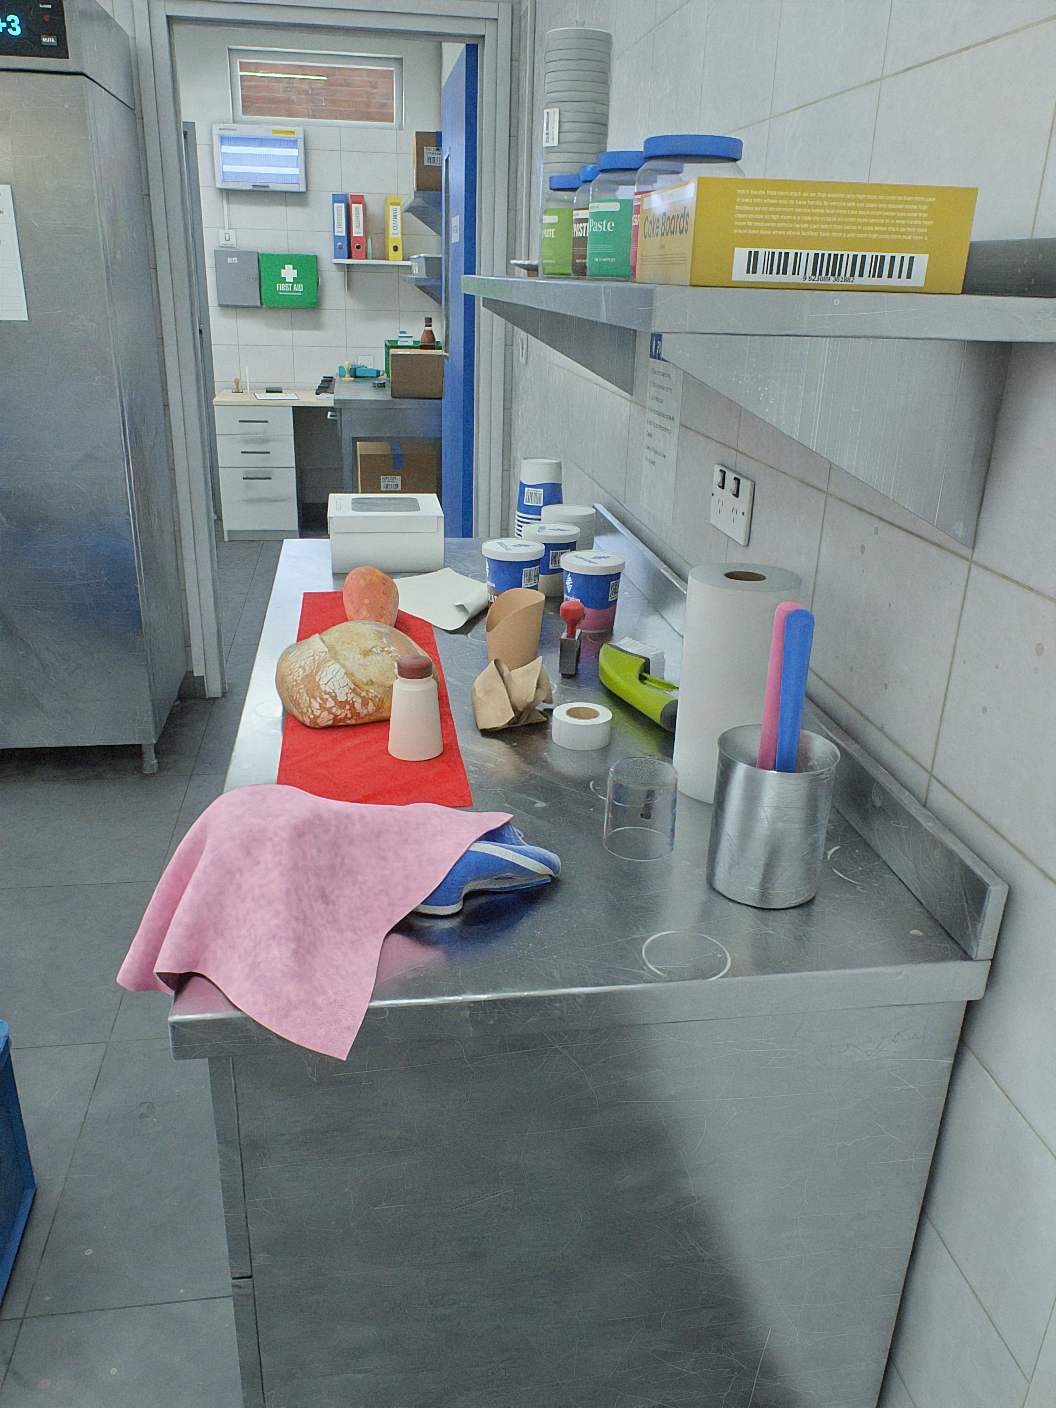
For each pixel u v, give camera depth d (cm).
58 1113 190.4
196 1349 149.6
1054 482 79.7
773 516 133.7
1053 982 81.6
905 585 101.9
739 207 73.3
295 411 597.2
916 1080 93.3
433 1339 96.4
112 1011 216.7
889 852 100.0
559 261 141.1
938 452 86.6
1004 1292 89.1
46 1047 206.2
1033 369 81.7
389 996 80.4
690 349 80.7
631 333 194.1
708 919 91.3
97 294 260.3
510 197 329.8
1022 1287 86.6
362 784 113.2
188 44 545.6
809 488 122.8
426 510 194.1
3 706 294.8
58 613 287.6
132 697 299.3
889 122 102.2
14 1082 165.0
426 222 529.2
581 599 161.6
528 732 127.5
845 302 73.3
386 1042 81.0
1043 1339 84.0
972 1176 93.4
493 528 366.7
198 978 81.8
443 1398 99.5
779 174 128.5
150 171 311.9
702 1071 89.3
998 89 85.0
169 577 334.4
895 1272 102.3
